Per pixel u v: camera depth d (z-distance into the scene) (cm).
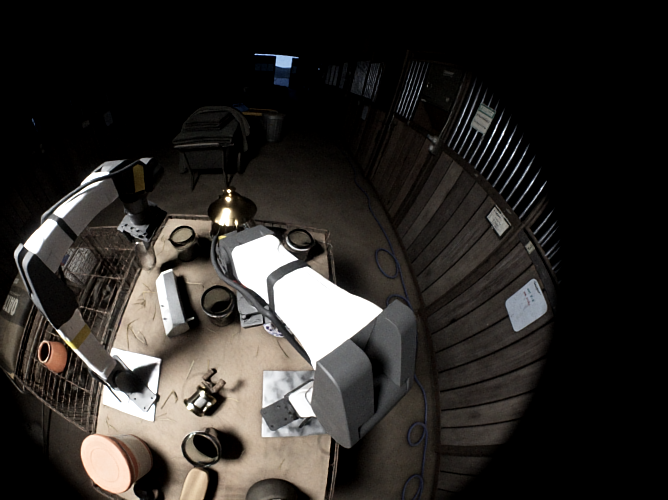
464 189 101.8
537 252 40.1
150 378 46.4
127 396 41.3
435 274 143.0
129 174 27.7
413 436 94.3
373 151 243.7
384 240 202.6
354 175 283.9
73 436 68.8
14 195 90.4
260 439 41.5
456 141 97.0
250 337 57.5
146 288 62.9
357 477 80.8
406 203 187.7
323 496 31.3
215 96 678.4
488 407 55.3
